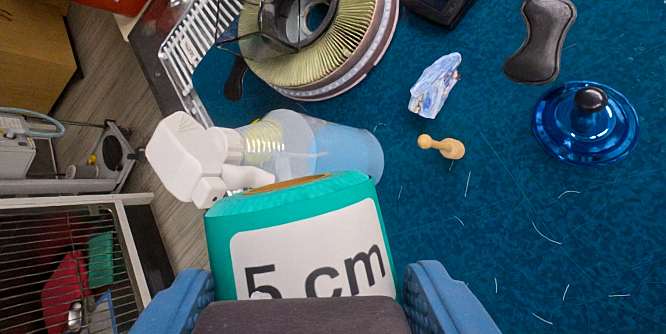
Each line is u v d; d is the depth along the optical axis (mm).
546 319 318
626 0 339
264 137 297
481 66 397
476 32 409
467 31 415
